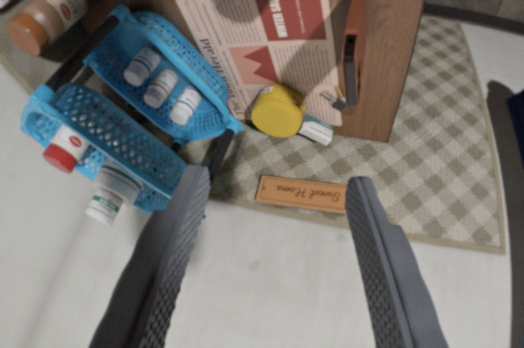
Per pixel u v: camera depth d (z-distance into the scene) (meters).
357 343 0.396
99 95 0.340
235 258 0.511
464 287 0.407
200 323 0.452
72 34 0.485
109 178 0.397
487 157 0.524
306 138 0.627
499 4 0.763
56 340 0.451
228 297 0.472
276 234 0.525
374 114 0.489
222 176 0.607
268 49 0.436
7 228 0.416
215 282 0.491
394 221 0.493
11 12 0.348
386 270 0.098
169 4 0.406
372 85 0.435
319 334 0.415
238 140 0.654
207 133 0.582
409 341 0.074
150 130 0.723
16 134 0.419
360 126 0.528
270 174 0.591
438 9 0.849
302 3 0.349
